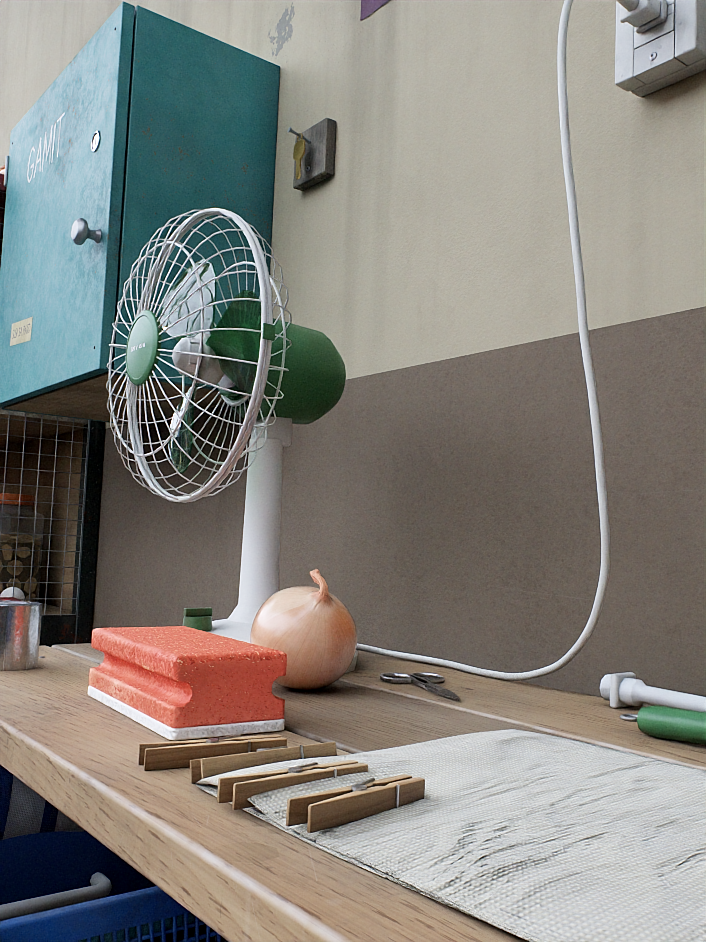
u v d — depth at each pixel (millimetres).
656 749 495
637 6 664
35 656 694
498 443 826
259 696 495
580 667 732
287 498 1106
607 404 731
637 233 722
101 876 966
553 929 245
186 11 1472
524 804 363
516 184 835
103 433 1603
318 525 1047
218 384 797
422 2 971
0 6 2491
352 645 638
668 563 675
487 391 843
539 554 776
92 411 1386
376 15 1038
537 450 787
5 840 919
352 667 750
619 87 748
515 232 831
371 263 1006
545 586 768
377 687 672
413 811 352
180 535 1333
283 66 1201
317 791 362
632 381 714
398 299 962
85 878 969
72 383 1153
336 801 329
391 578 933
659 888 276
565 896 267
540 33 826
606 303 741
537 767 425
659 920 250
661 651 673
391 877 286
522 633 784
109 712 535
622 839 323
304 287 1114
